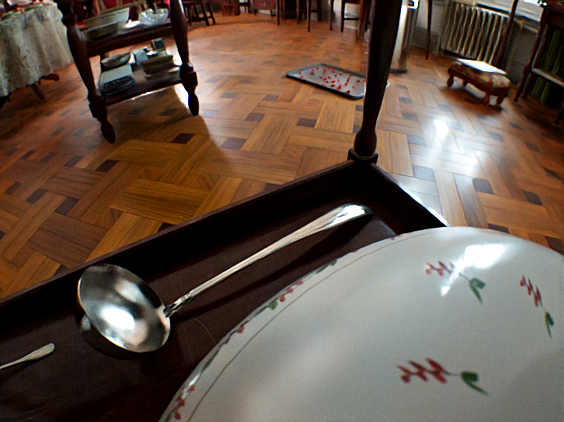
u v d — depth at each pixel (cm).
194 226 29.4
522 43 160.0
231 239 32.1
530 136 110.1
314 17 382.5
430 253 9.7
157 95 143.1
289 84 144.1
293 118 112.4
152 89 99.1
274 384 6.8
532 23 142.7
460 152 94.9
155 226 70.0
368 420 5.2
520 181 82.2
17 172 95.0
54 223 71.2
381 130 105.2
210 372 8.9
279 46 222.5
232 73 163.6
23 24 128.2
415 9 137.0
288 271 28.8
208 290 27.2
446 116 118.6
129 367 21.0
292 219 34.2
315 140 99.0
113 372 20.4
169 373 20.9
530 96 164.4
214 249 31.0
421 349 6.3
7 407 15.7
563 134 117.4
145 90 97.8
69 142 110.2
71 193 81.6
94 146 104.6
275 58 189.0
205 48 233.2
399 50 155.6
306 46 221.7
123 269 23.9
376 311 7.7
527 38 153.9
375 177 36.3
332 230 32.8
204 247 31.3
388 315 7.5
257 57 193.0
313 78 151.6
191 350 22.6
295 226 33.4
